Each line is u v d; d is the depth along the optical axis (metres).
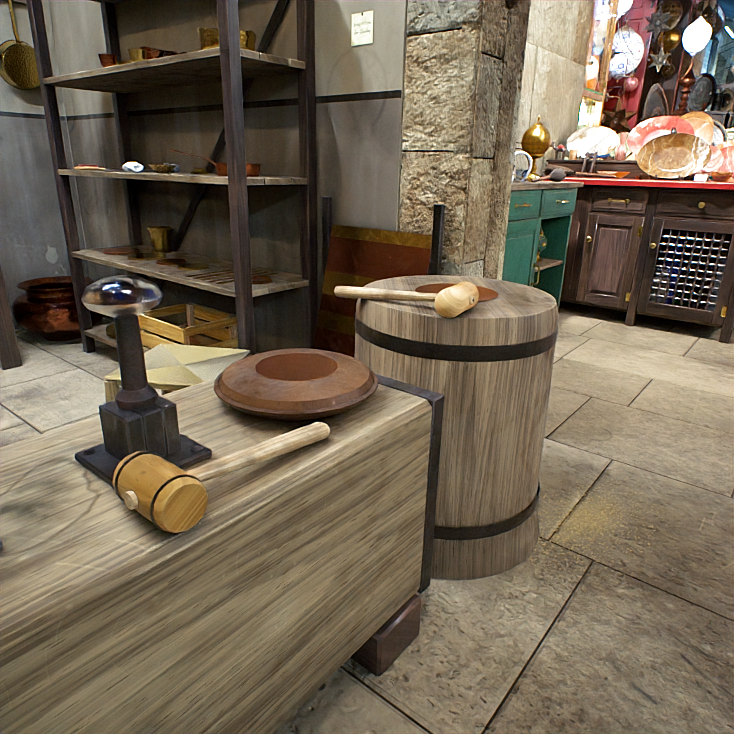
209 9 2.080
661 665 1.068
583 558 1.358
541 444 1.321
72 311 2.769
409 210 1.743
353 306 1.880
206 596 0.640
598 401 2.285
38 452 0.762
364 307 1.244
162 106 2.414
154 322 2.300
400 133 1.693
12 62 2.670
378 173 1.781
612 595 1.242
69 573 0.541
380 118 1.724
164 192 2.569
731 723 0.959
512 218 2.640
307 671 0.845
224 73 1.603
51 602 0.505
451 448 1.189
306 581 0.788
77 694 0.535
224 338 2.474
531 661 1.074
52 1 2.769
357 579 0.898
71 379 2.391
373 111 1.734
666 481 1.705
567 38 3.691
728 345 3.066
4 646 0.470
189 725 0.668
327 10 1.748
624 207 3.249
